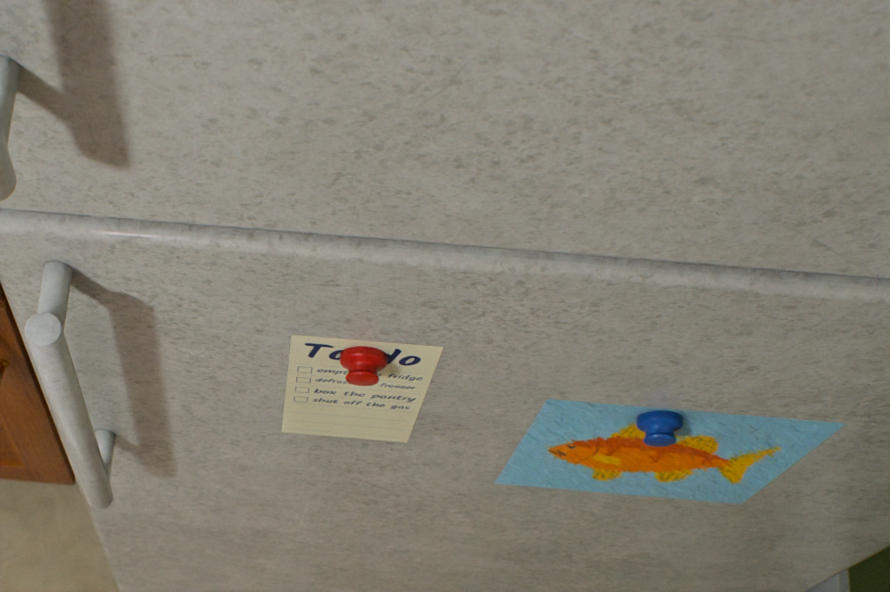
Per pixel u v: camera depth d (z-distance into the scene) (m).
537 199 0.667
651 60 0.552
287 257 0.751
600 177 0.642
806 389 0.865
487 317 0.803
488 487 1.122
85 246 0.761
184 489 1.207
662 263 0.737
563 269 0.740
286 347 0.874
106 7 0.551
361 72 0.578
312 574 1.478
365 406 0.964
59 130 0.645
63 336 0.763
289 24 0.551
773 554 1.240
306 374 0.916
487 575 1.412
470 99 0.590
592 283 0.749
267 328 0.848
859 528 1.140
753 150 0.609
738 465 1.014
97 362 0.929
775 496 1.078
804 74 0.552
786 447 0.968
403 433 1.012
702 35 0.534
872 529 1.139
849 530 1.148
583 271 0.740
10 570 1.904
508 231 0.701
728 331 0.793
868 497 1.060
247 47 0.568
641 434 0.969
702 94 0.572
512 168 0.641
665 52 0.546
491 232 0.703
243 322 0.842
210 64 0.582
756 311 0.764
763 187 0.638
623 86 0.571
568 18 0.531
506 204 0.674
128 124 0.634
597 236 0.697
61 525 1.926
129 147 0.654
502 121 0.604
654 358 0.839
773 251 0.696
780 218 0.664
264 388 0.949
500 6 0.528
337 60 0.571
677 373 0.859
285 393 0.954
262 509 1.247
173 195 0.695
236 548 1.397
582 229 0.692
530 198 0.667
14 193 0.709
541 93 0.581
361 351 0.860
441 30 0.546
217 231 0.744
